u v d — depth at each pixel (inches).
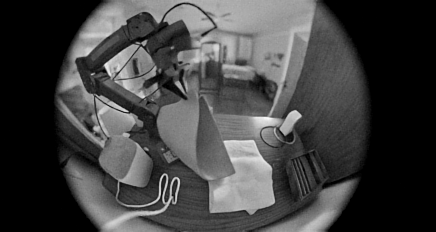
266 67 110.88
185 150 6.13
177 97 96.88
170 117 8.85
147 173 6.51
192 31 139.72
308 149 10.56
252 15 49.93
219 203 4.94
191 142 6.20
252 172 6.74
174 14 51.28
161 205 4.77
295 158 6.74
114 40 2.28
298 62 33.94
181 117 8.25
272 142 12.00
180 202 5.60
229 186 6.43
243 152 10.07
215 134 8.24
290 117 10.91
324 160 5.62
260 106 89.97
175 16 57.04
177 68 6.96
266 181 5.57
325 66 5.06
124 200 3.34
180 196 6.17
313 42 5.37
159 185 6.49
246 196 5.67
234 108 83.39
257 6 30.39
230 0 30.54
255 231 3.09
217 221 4.20
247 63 174.61
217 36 150.95
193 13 57.42
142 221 2.67
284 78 45.05
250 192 5.67
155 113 9.73
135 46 43.97
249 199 5.35
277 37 61.00
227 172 6.93
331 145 4.93
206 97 97.60
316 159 5.77
